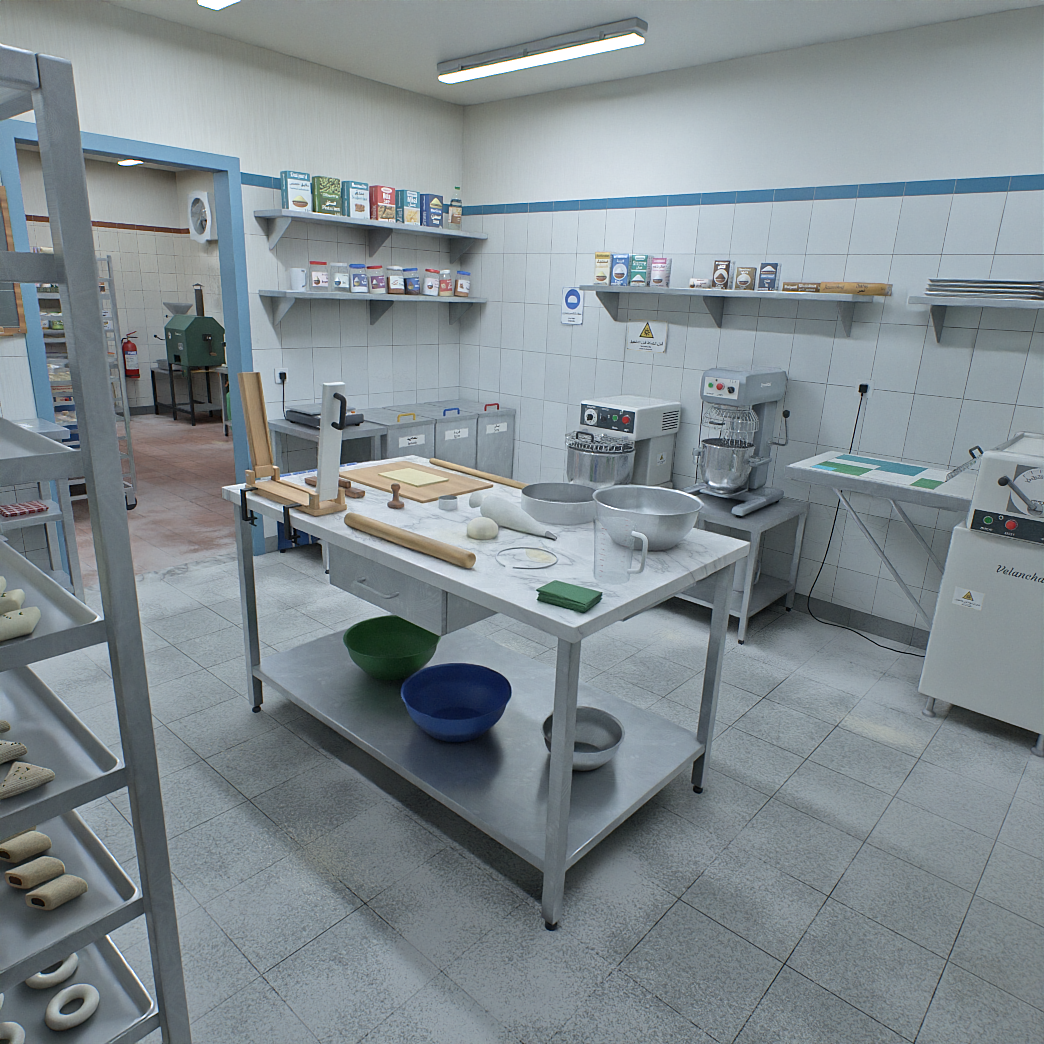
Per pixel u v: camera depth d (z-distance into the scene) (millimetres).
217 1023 1641
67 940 758
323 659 2834
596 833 1981
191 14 3358
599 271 4184
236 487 2576
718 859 2187
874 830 2337
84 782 742
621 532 1907
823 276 3561
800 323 3676
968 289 2941
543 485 2538
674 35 3353
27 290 3274
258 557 4409
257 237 4000
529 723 2473
